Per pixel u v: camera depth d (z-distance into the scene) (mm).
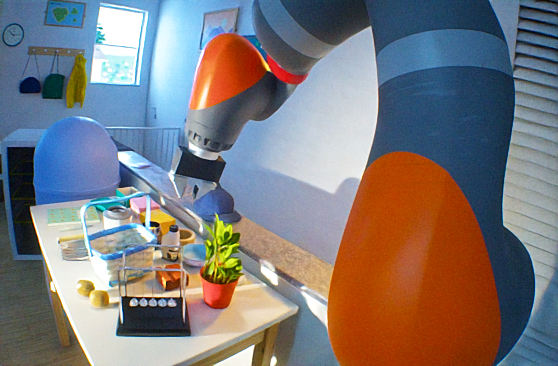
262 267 1019
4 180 1671
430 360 193
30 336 1305
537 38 440
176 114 3433
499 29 234
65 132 1336
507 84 232
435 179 218
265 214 2602
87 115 3461
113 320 691
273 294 926
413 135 242
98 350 591
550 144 457
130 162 1780
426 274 200
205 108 542
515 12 453
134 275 841
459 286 195
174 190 1459
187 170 600
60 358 1251
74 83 3147
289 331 963
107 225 1073
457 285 196
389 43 271
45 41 2825
